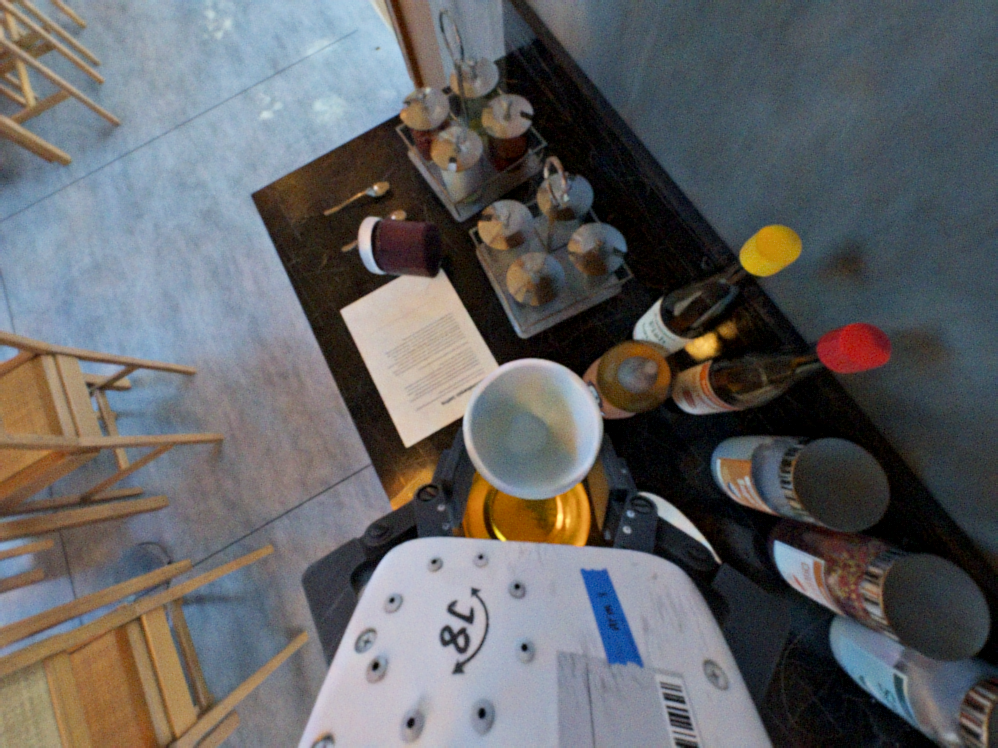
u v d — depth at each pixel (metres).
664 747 0.057
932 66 0.179
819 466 0.269
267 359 1.449
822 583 0.294
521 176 0.480
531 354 0.431
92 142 1.776
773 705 0.340
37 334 1.571
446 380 0.433
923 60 0.180
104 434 1.444
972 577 0.284
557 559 0.092
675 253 0.409
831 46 0.209
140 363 1.258
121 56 1.883
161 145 1.732
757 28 0.238
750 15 0.238
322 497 1.315
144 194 1.680
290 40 1.800
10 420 0.986
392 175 0.502
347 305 0.466
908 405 0.277
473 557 0.093
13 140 1.637
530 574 0.087
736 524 0.374
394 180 0.500
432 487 0.131
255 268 1.542
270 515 1.318
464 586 0.084
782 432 0.388
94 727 0.806
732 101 0.278
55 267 1.638
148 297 1.560
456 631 0.074
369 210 0.493
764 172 0.284
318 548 1.278
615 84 0.381
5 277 1.651
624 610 0.079
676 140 0.346
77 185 1.727
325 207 0.501
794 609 0.354
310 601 0.096
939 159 0.193
